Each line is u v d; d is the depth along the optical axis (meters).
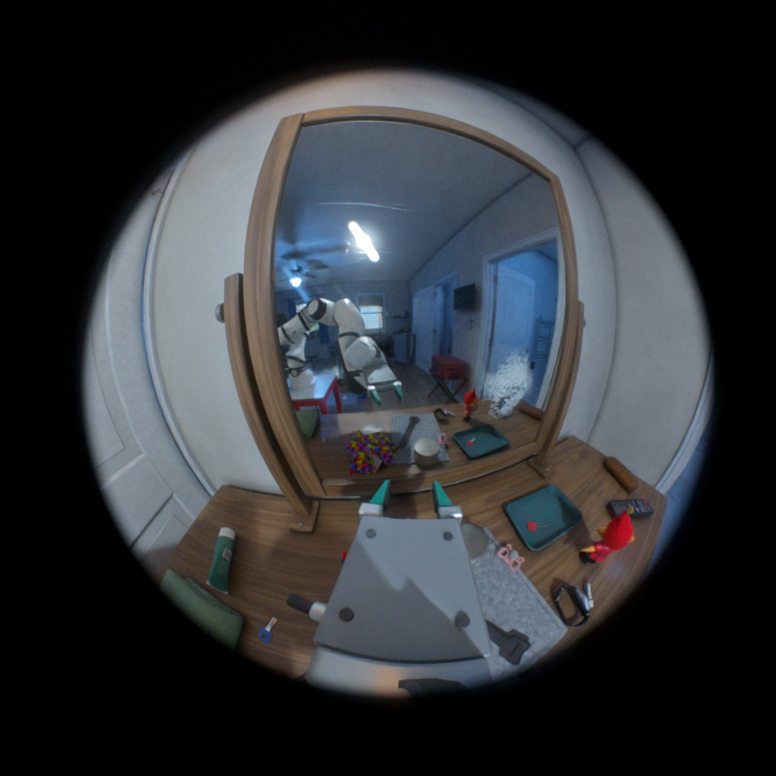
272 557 0.153
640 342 0.250
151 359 0.143
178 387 0.199
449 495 0.339
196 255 0.130
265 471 0.303
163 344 0.158
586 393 0.425
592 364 0.386
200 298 0.167
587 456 0.318
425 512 0.299
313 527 0.238
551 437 0.319
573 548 0.110
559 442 0.470
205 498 0.271
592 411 0.490
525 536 0.184
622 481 0.152
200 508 0.229
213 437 0.255
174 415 0.211
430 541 0.068
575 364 0.251
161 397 0.174
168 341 0.162
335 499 0.355
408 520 0.086
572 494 0.227
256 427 0.187
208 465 0.273
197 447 0.252
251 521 0.211
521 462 0.401
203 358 0.204
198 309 0.172
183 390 0.206
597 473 0.239
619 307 0.328
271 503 0.278
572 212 0.194
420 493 0.357
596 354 0.378
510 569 0.133
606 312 0.334
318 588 0.123
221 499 0.228
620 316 0.336
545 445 0.336
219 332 0.201
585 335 0.337
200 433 0.244
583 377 0.390
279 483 0.222
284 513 0.262
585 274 0.272
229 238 0.146
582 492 0.216
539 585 0.083
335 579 0.147
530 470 0.358
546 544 0.141
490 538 0.207
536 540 0.166
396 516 0.293
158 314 0.129
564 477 0.288
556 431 0.306
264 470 0.301
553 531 0.166
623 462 0.310
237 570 0.094
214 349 0.207
